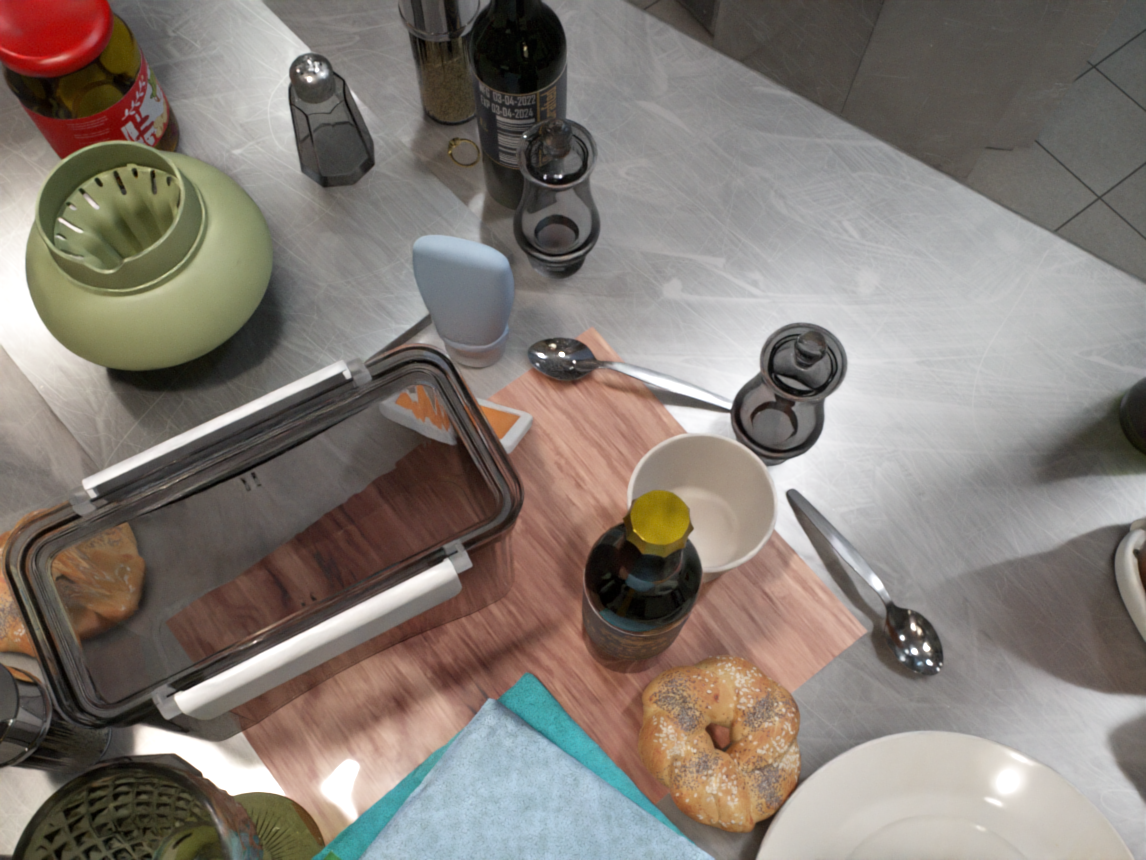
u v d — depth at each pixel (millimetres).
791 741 538
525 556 594
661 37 711
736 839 547
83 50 561
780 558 593
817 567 593
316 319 630
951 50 1508
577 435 617
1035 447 616
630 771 556
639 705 567
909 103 1619
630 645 491
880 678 573
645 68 703
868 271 653
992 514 603
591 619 493
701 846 546
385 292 636
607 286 650
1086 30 1520
